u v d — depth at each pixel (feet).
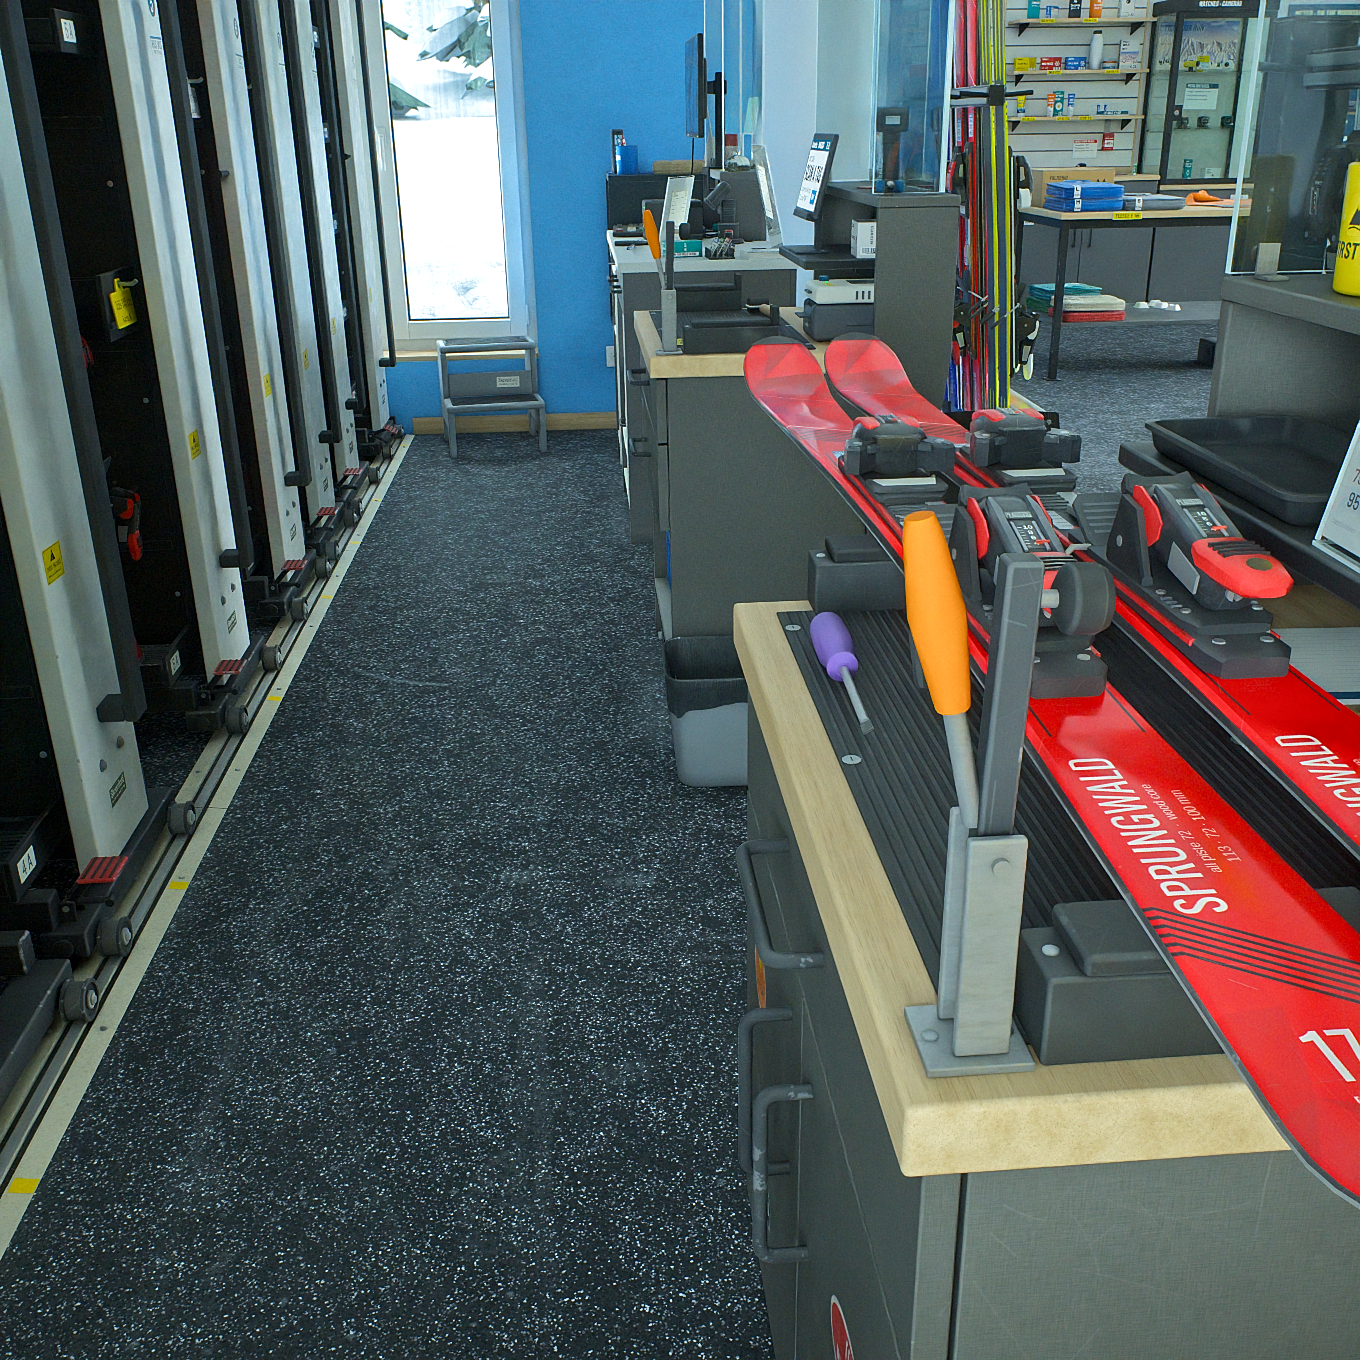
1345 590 2.739
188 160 8.510
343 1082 5.976
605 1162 5.492
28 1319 4.806
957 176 12.911
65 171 8.554
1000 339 12.749
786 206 18.697
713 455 8.537
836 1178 2.828
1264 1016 1.779
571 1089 5.911
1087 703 2.696
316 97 13.908
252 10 10.349
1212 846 2.185
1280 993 1.825
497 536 13.902
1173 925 1.979
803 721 3.206
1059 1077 2.003
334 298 14.435
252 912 7.285
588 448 17.627
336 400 13.168
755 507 8.687
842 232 10.181
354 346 14.565
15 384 6.204
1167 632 2.993
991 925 1.938
